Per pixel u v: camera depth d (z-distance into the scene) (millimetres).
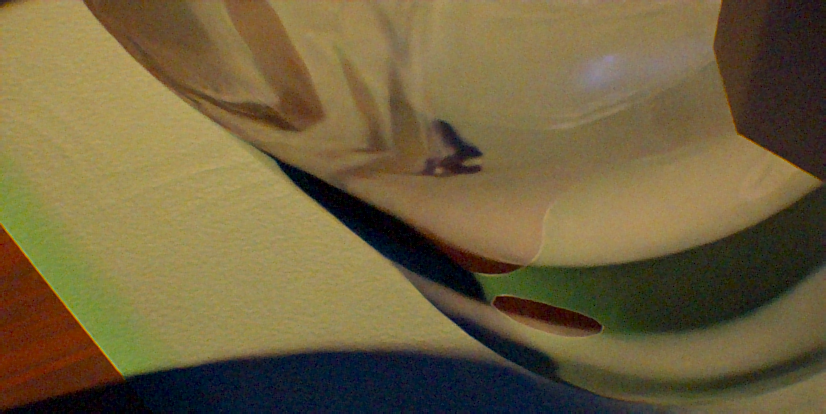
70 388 348
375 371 355
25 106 395
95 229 373
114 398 347
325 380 353
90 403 346
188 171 386
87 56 407
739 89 72
